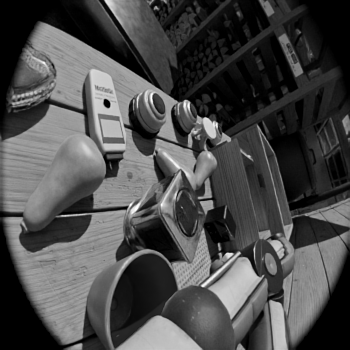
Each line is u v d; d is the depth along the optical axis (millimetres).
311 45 1637
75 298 191
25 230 158
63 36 268
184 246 221
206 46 1664
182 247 217
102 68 328
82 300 197
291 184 1287
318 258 572
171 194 228
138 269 232
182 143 503
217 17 1493
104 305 142
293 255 58
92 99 262
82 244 218
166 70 1301
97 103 267
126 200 296
